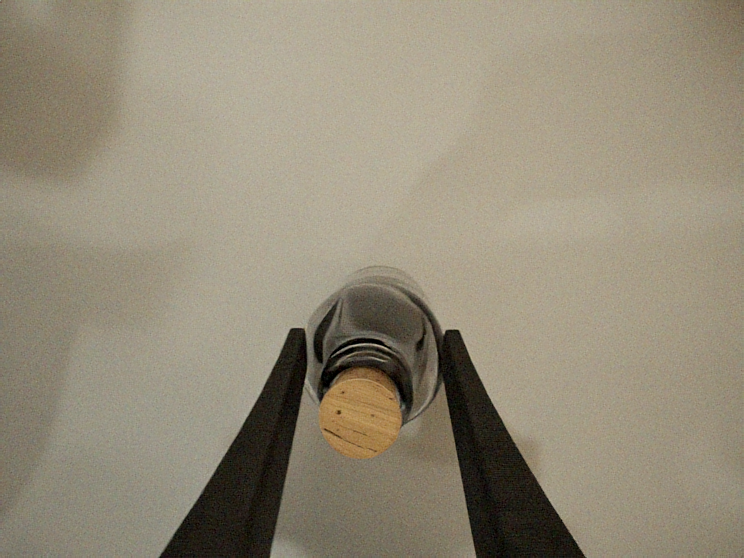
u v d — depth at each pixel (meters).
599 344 0.173
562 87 0.163
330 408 0.077
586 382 0.175
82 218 0.181
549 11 0.161
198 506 0.060
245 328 0.182
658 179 0.164
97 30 0.172
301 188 0.174
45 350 0.189
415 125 0.168
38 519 0.199
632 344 0.172
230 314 0.182
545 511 0.059
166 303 0.183
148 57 0.172
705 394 0.172
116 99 0.175
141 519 0.195
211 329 0.183
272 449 0.071
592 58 0.161
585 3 0.159
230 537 0.056
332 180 0.173
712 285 0.167
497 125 0.166
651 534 0.180
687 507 0.178
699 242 0.166
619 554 0.182
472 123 0.167
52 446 0.194
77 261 0.184
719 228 0.165
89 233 0.182
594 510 0.180
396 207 0.172
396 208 0.172
